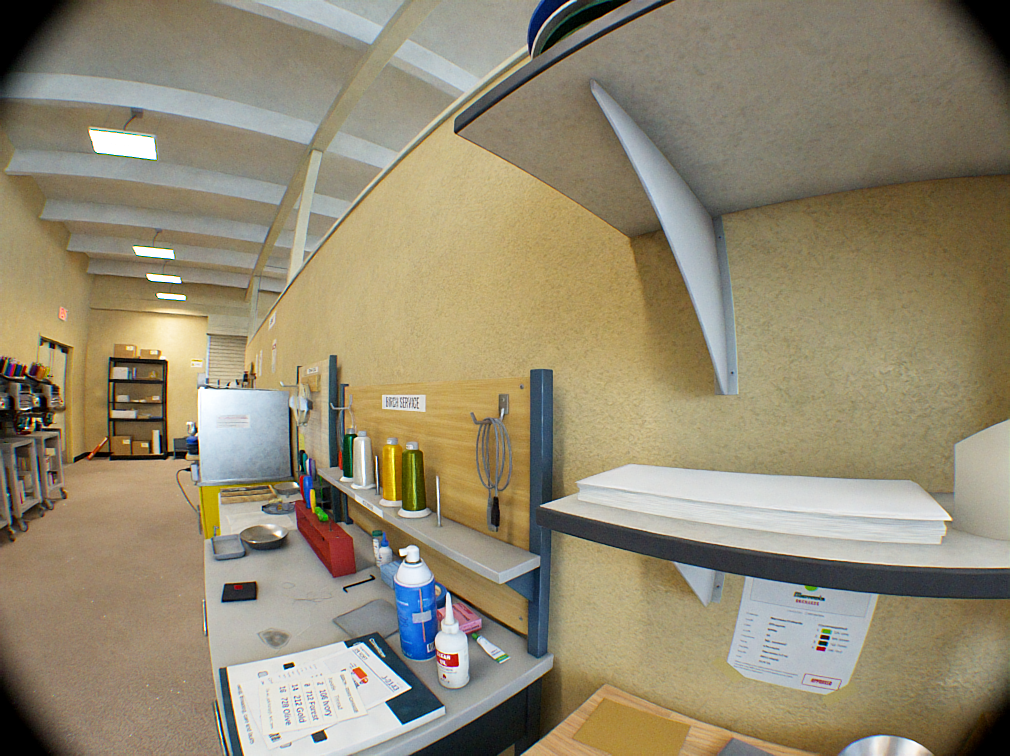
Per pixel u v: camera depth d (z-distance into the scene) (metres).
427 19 1.704
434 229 0.838
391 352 0.969
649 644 0.418
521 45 1.986
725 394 0.368
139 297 5.055
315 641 0.493
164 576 1.696
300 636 0.497
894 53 0.095
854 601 0.246
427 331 0.835
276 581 0.673
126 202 2.903
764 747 0.244
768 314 0.344
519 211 0.629
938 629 0.165
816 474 0.300
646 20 0.142
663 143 0.262
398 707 0.357
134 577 1.542
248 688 0.323
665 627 0.405
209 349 6.295
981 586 0.077
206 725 0.744
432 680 0.439
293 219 4.451
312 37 1.673
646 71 0.184
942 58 0.074
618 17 0.147
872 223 0.250
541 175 0.329
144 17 0.912
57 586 1.039
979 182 0.147
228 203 3.678
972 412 0.179
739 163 0.270
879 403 0.255
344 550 0.764
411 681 0.414
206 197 3.407
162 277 4.240
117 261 4.357
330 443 1.226
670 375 0.431
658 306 0.443
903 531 0.142
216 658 0.377
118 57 1.083
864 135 0.179
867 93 0.138
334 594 0.664
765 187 0.299
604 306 0.502
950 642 0.149
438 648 0.432
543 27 0.205
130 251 3.819
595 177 0.328
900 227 0.228
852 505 0.183
